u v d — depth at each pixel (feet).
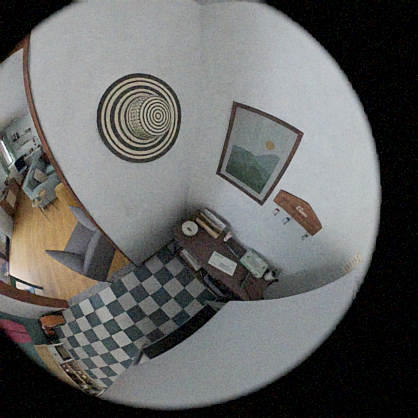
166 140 1.825
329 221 0.869
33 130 9.198
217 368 0.409
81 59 0.600
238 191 2.388
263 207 2.027
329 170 0.743
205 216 3.263
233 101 1.501
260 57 0.731
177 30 0.799
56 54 0.357
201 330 1.723
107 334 2.729
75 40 0.363
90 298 3.771
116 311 3.576
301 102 0.716
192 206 4.072
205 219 3.324
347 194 0.497
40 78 0.432
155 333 3.040
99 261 3.393
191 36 0.951
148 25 0.608
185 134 2.361
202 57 1.342
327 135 0.597
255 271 2.221
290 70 0.543
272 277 1.921
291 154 1.193
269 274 2.041
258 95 1.173
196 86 1.750
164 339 2.479
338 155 0.533
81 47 0.482
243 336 0.768
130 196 2.375
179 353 1.164
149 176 2.411
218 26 0.674
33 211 6.699
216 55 1.162
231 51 0.952
